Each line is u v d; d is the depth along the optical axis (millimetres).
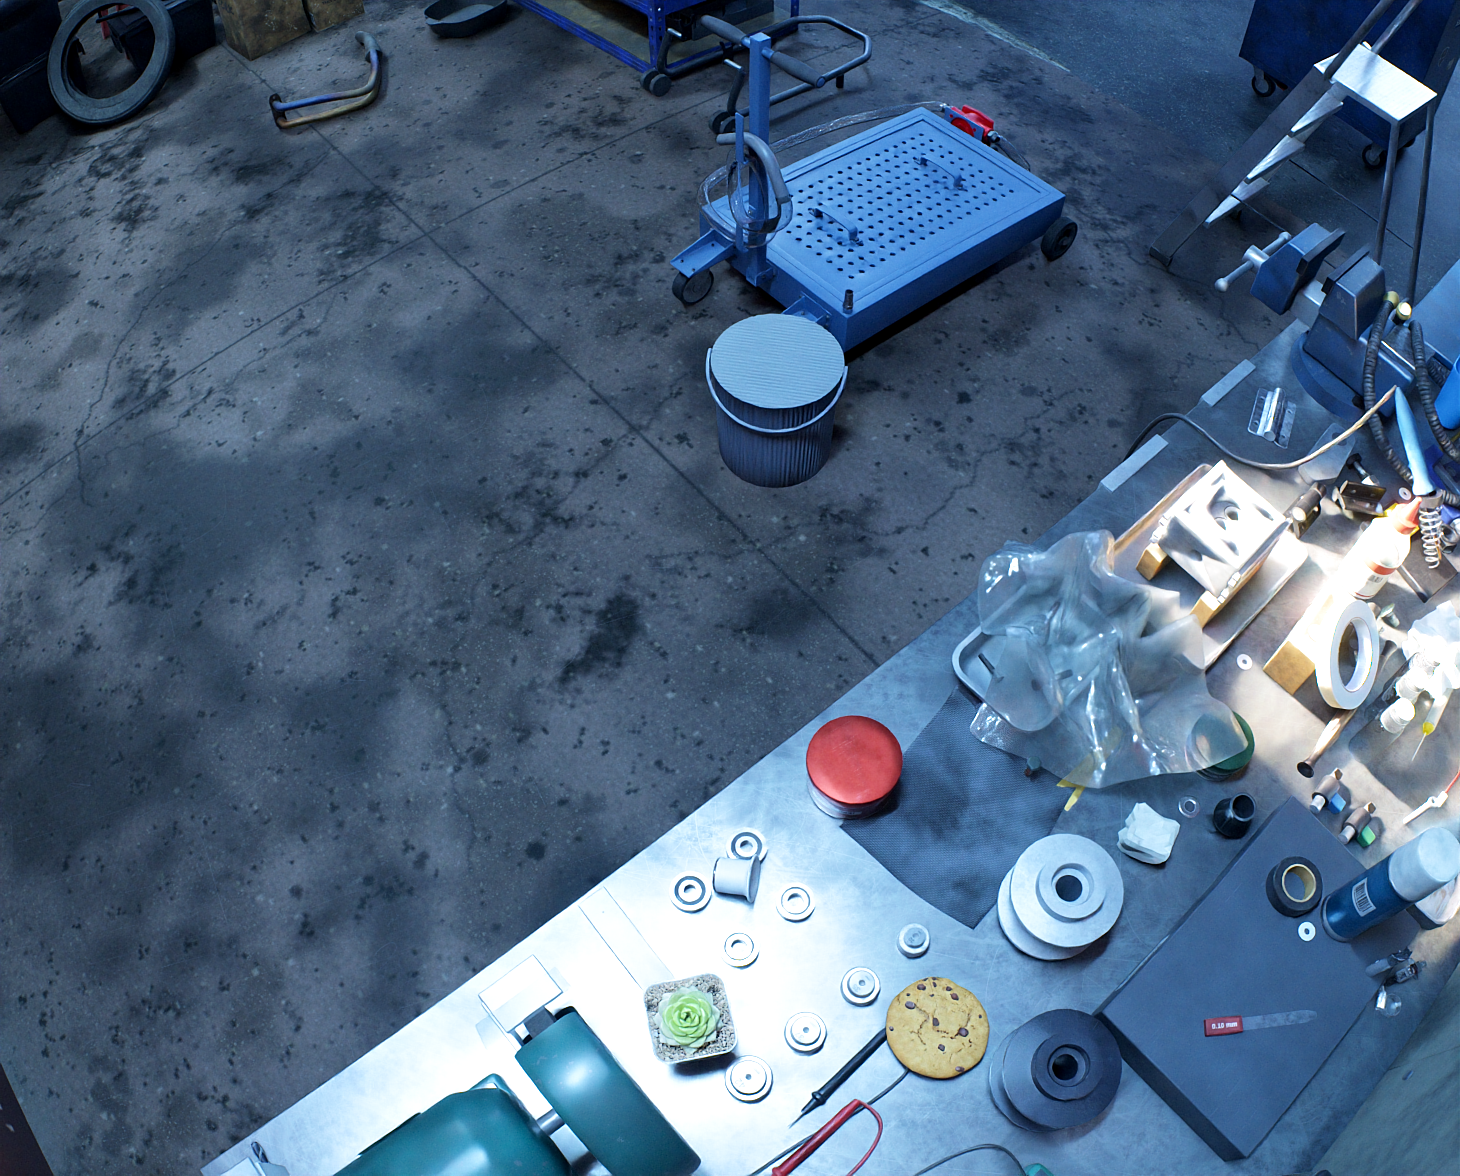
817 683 2075
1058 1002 898
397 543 2244
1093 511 1178
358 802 1937
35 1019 1665
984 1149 830
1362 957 855
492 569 2209
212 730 2007
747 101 3122
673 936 934
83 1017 1679
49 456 2400
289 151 3058
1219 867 960
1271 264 1258
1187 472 1211
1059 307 2633
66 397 2510
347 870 1866
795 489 2316
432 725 2023
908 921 941
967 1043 865
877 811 988
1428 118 2087
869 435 2396
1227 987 850
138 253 2823
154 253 2816
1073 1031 804
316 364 2531
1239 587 1097
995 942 929
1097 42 3432
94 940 1762
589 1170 822
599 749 2002
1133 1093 850
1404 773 1005
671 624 2142
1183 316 2635
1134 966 912
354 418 2432
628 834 1915
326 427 2419
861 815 979
